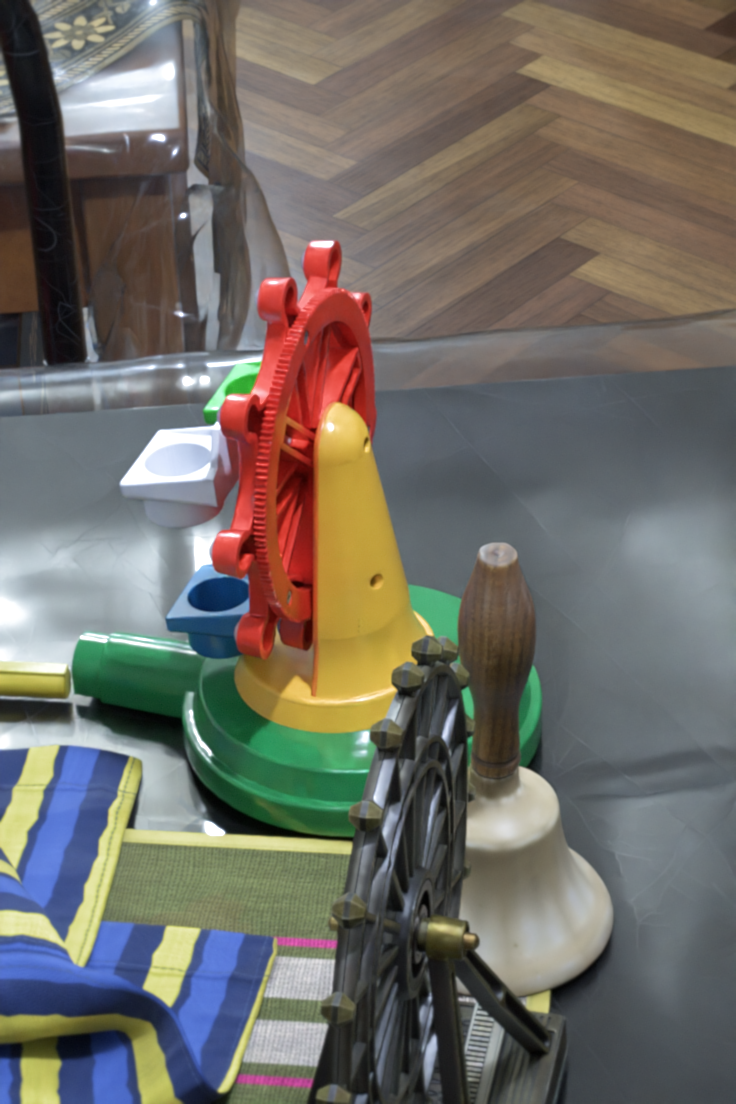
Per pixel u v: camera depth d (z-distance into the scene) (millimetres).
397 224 2948
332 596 1017
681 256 2873
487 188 3005
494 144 3086
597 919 972
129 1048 927
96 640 1095
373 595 1022
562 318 2782
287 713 1036
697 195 2976
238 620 1032
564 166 3039
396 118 3144
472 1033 911
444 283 2846
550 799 955
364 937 765
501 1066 906
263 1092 923
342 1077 751
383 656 1034
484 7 3371
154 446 1000
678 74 3208
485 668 906
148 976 966
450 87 3202
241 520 964
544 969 954
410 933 805
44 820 1034
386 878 777
